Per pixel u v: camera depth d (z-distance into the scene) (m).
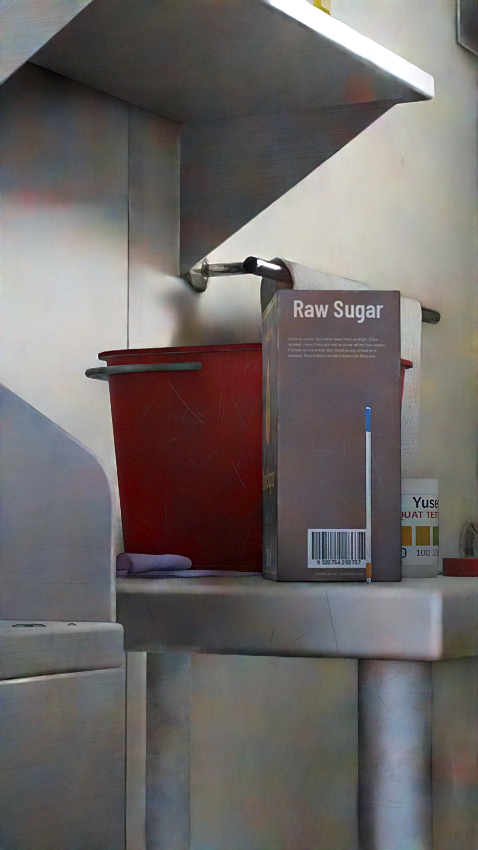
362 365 1.042
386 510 1.038
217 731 1.752
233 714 1.781
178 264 1.712
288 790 1.879
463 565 1.236
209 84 1.571
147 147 1.669
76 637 0.822
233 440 1.378
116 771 0.848
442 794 2.241
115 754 0.848
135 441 1.411
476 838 2.336
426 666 0.943
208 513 1.387
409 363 1.487
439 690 2.242
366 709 0.942
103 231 1.599
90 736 0.830
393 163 2.163
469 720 2.327
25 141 1.499
